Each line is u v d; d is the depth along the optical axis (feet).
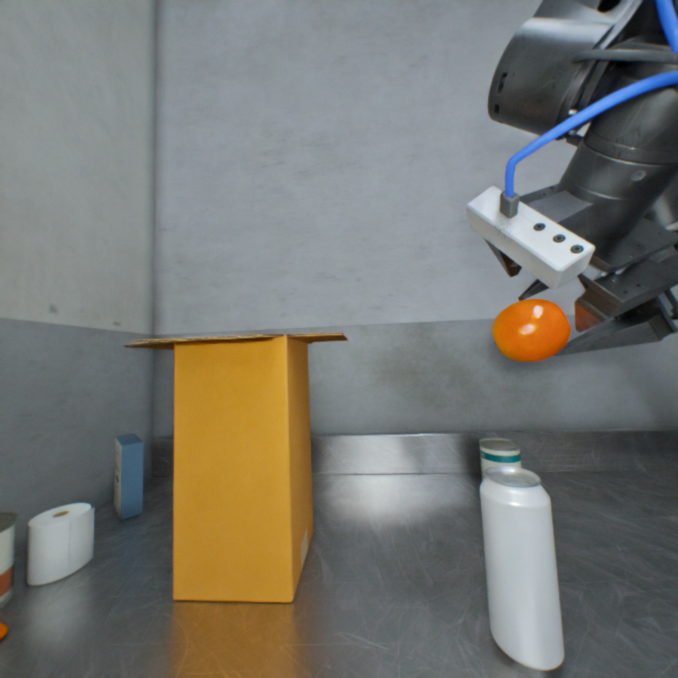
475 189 2.758
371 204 2.824
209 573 1.252
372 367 2.705
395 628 1.088
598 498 1.980
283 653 1.010
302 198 2.881
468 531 1.668
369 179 2.844
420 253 2.753
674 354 2.519
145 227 2.855
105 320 2.363
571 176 0.699
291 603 1.218
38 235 1.896
